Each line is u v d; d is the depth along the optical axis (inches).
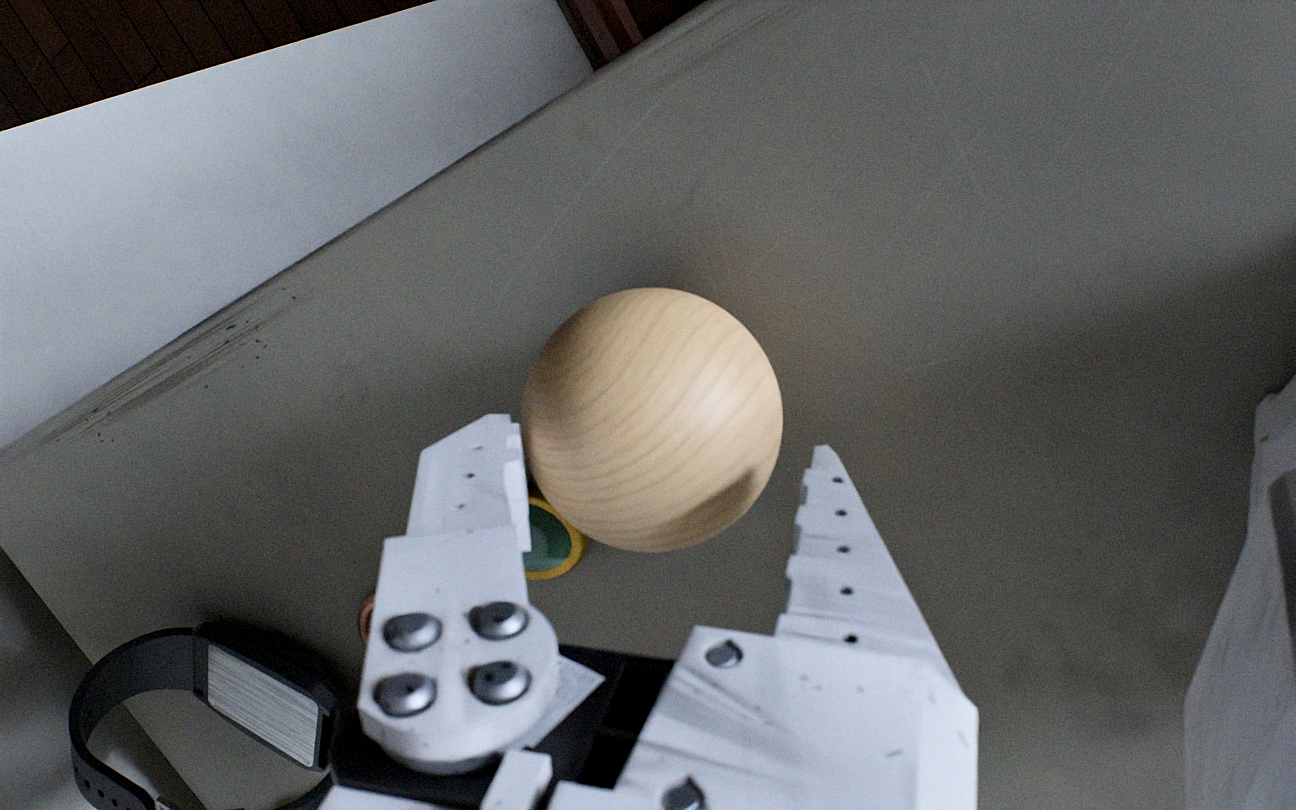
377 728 4.43
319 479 11.11
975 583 8.64
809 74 7.29
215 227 20.02
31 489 13.24
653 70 7.70
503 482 6.70
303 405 10.69
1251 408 7.19
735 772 4.24
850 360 8.15
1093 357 7.44
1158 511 7.77
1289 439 6.56
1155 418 7.47
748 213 7.92
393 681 4.49
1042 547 8.26
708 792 4.16
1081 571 8.23
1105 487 7.84
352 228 9.47
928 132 7.17
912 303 7.76
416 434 10.28
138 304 18.27
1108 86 6.63
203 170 20.20
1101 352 7.40
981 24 6.75
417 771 4.52
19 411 16.14
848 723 4.43
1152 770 8.81
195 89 20.64
